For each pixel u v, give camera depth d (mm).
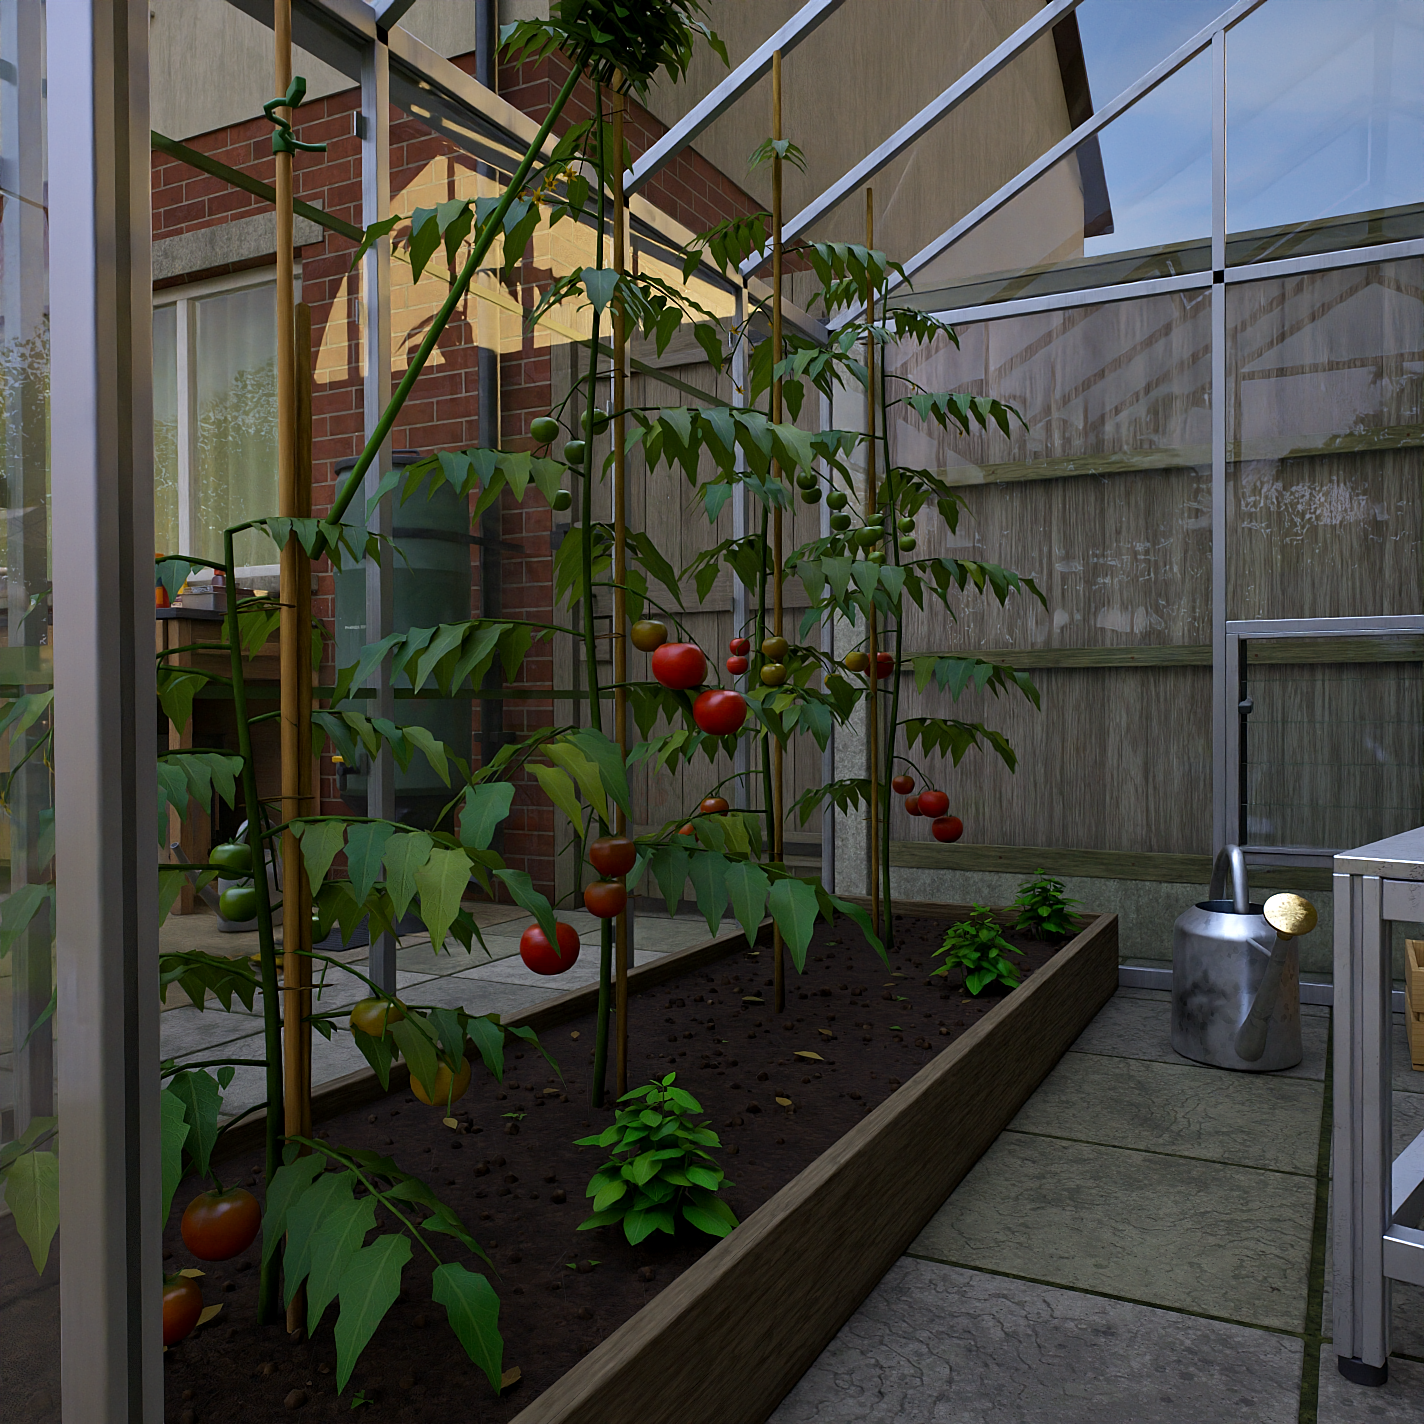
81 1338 440
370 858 884
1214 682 2574
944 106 2340
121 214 441
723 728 1454
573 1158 1331
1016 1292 1289
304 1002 972
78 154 433
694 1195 1119
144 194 449
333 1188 886
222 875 1015
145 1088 449
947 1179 1529
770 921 2570
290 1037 961
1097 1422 1056
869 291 2448
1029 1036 1915
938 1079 1496
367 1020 961
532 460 1396
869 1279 1282
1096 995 2415
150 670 451
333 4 1519
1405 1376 1125
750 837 1854
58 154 438
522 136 1865
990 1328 1215
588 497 1466
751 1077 1615
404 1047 950
